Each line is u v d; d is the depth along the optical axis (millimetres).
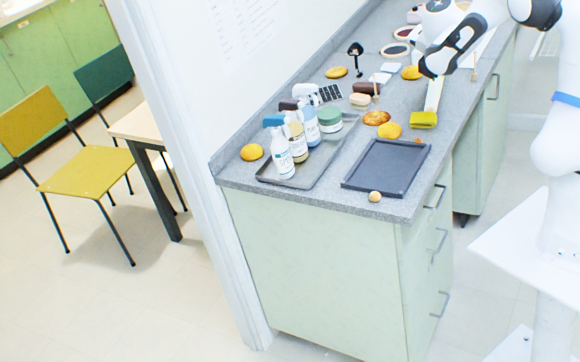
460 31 1355
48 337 2549
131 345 2416
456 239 2552
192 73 1588
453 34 1376
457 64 1477
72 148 3937
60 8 3847
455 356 2086
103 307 2630
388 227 1508
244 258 1979
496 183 2809
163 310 2540
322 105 1966
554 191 1308
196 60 1593
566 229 1336
